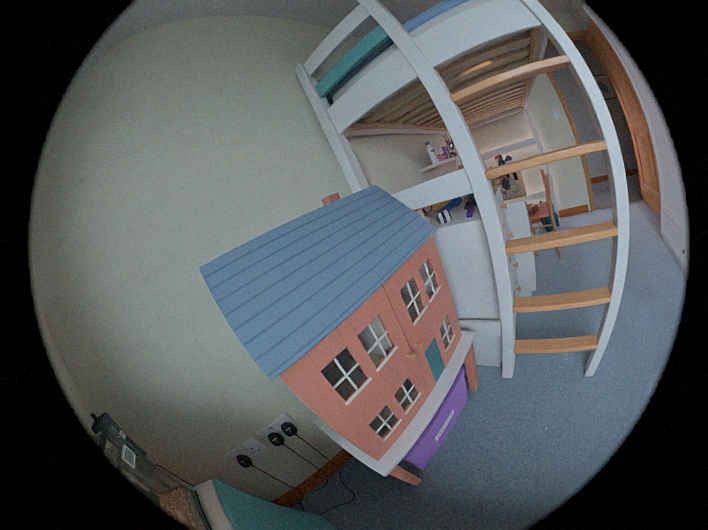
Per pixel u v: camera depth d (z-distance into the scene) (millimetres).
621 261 235
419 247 523
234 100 563
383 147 1096
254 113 619
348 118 714
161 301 372
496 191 856
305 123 770
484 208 534
